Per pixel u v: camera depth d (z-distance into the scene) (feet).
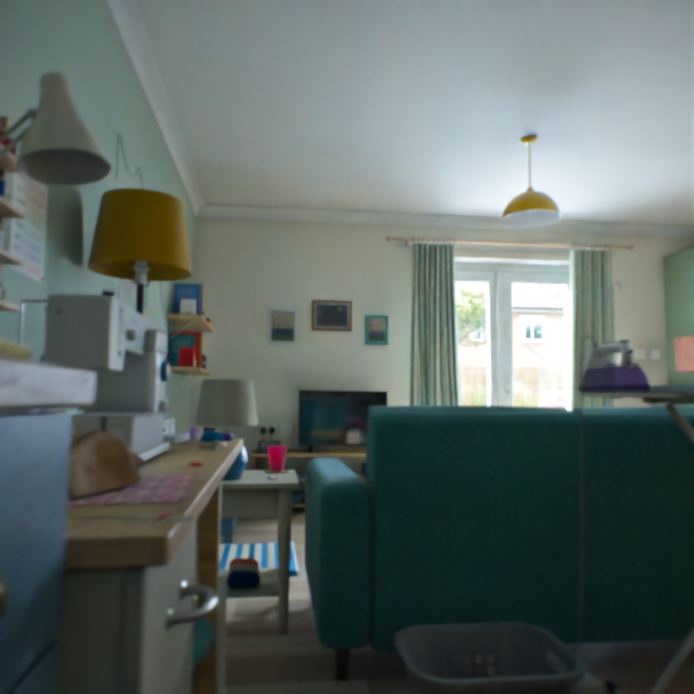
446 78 9.688
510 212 11.463
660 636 6.237
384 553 5.943
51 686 1.470
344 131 11.618
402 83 9.848
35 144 2.561
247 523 13.498
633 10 7.991
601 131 11.559
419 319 16.403
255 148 12.433
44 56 5.530
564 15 8.098
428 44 8.769
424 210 16.415
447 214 16.756
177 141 12.015
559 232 17.445
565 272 17.972
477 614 6.017
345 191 14.959
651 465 6.349
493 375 17.502
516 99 10.350
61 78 2.745
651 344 17.496
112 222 6.278
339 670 5.981
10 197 4.866
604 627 6.170
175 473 3.066
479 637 5.535
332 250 16.568
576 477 6.239
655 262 17.738
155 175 10.672
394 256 16.772
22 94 5.066
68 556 1.636
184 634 2.509
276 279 16.307
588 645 6.896
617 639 6.179
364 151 12.546
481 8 7.961
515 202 11.438
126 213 6.274
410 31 8.463
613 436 6.318
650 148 12.324
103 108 7.422
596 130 11.517
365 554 5.954
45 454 1.401
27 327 5.242
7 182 4.691
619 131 11.556
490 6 7.920
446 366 16.336
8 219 4.836
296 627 7.367
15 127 2.781
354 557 5.923
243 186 14.657
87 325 3.143
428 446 6.068
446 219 16.952
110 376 3.975
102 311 3.159
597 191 14.856
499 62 9.224
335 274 16.520
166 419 10.080
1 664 1.192
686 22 8.240
